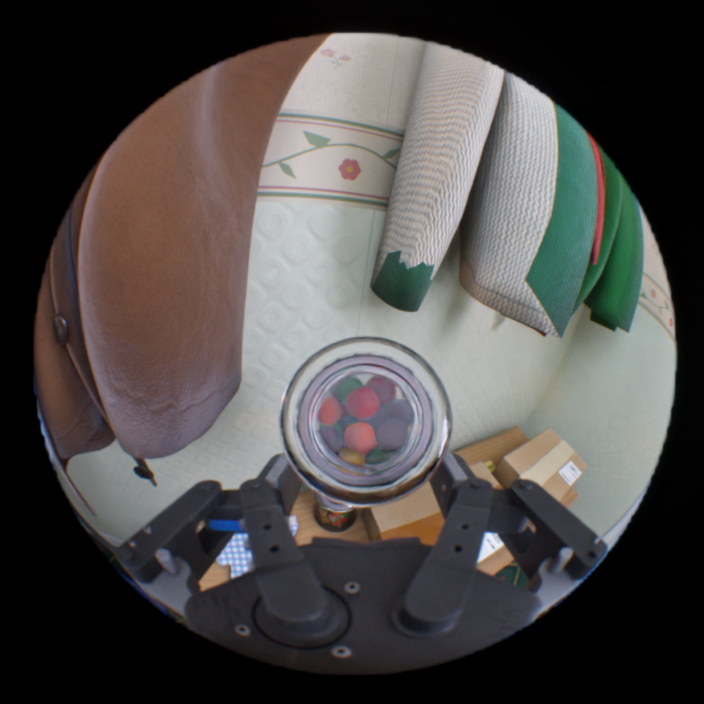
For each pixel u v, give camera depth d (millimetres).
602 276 324
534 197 152
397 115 196
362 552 56
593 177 110
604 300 333
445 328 378
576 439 560
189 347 116
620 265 280
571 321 535
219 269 130
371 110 187
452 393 475
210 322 131
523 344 487
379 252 260
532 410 718
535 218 159
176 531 53
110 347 78
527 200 156
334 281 282
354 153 212
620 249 267
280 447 393
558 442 491
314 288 278
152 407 100
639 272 252
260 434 364
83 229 54
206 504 70
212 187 109
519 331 457
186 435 124
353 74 155
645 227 233
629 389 398
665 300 235
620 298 304
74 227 61
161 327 96
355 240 264
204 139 89
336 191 229
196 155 84
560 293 172
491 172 166
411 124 180
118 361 82
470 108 122
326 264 268
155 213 74
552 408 653
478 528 54
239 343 181
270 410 346
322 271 271
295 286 269
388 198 249
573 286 163
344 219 248
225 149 122
